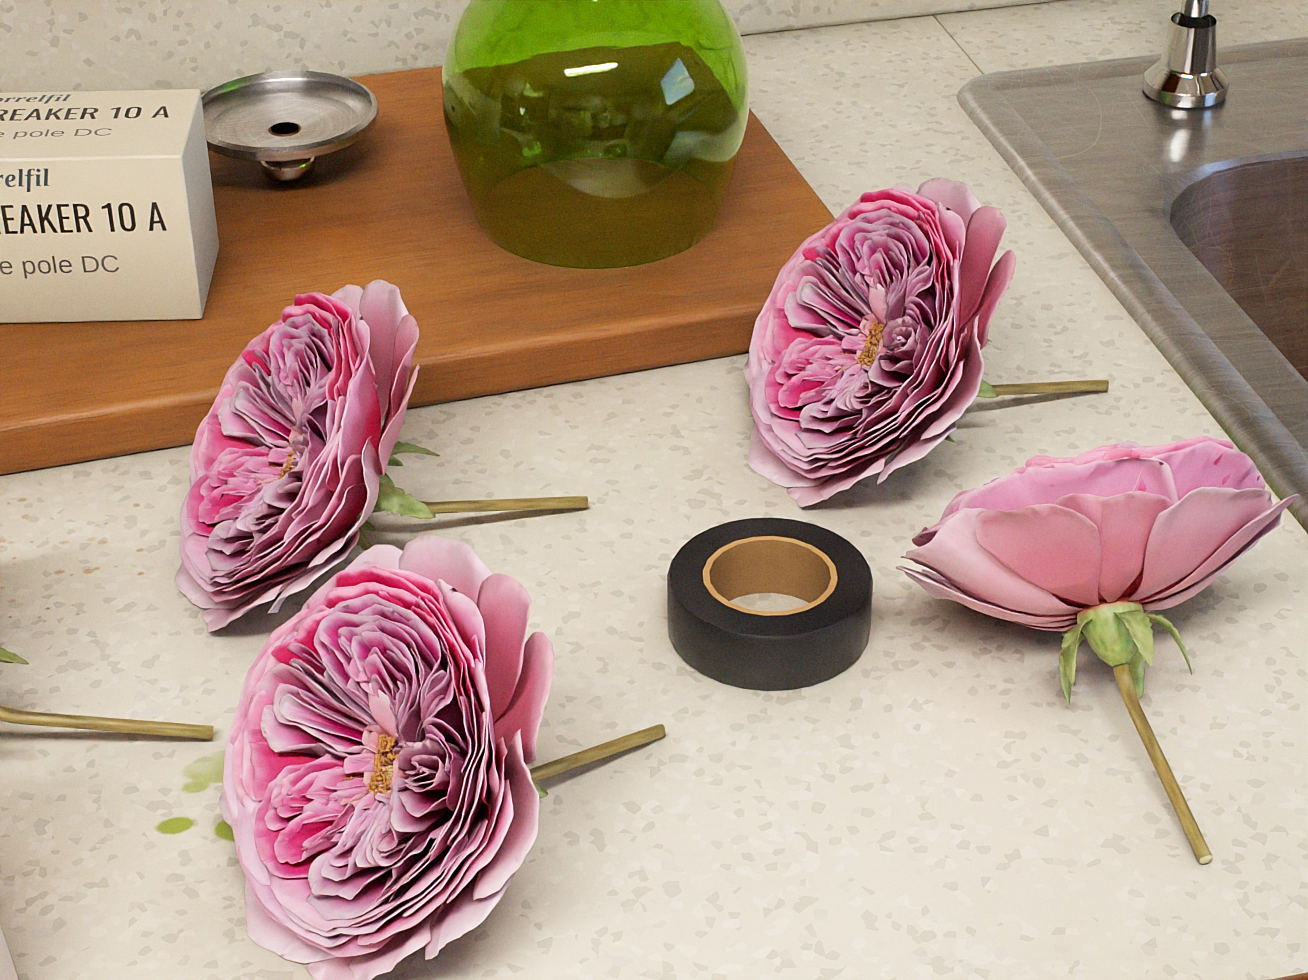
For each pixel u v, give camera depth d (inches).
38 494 29.93
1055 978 23.11
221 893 24.13
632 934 23.63
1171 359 32.27
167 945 23.55
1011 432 30.92
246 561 26.92
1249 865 24.36
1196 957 23.32
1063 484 24.79
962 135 37.91
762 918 23.79
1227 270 37.83
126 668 27.09
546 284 32.54
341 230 33.83
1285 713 26.31
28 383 30.56
